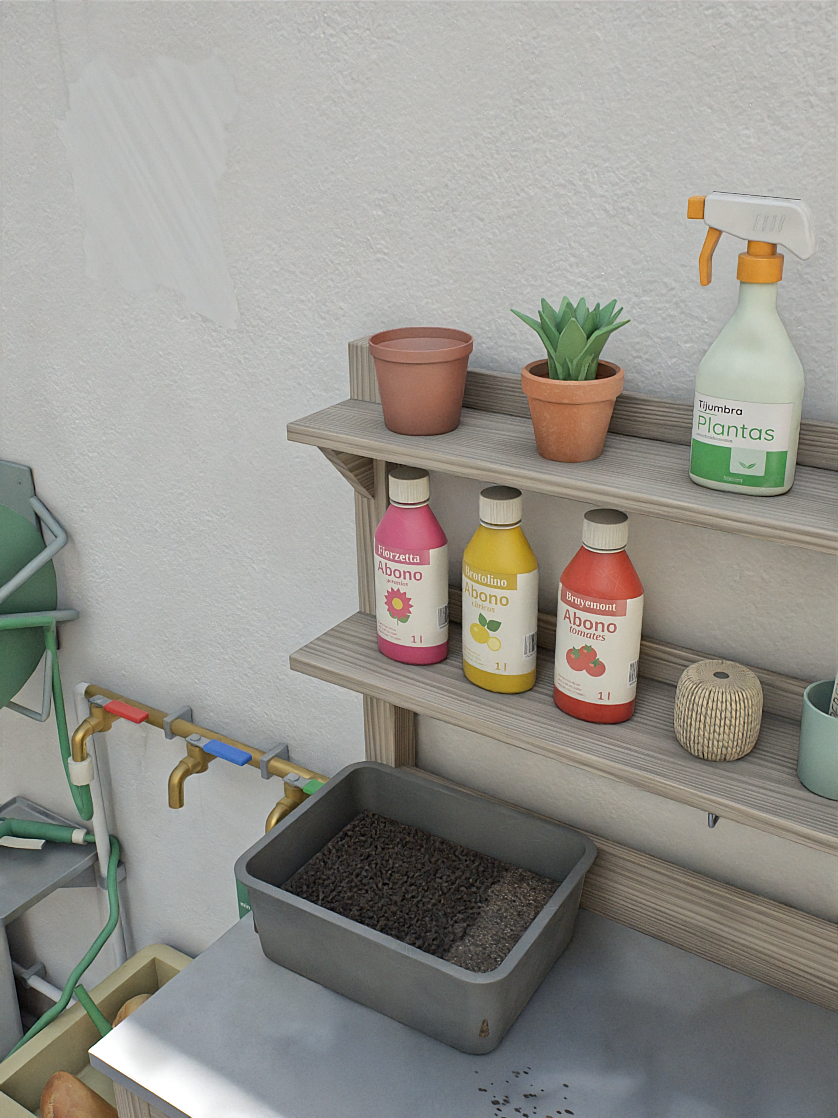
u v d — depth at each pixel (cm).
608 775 103.5
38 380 159.6
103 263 144.2
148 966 185.6
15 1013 215.7
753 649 111.7
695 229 100.9
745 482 93.0
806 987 114.6
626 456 103.0
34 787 198.6
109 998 179.3
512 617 110.2
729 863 122.0
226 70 123.4
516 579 108.7
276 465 139.4
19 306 156.5
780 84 92.9
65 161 141.9
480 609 111.3
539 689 114.8
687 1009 114.2
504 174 109.3
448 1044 110.0
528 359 114.8
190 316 139.0
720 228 87.8
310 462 136.1
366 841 130.1
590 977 118.4
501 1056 109.3
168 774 174.6
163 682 167.3
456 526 127.1
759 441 91.2
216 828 172.4
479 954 113.6
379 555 116.7
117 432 154.0
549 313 99.8
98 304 147.4
